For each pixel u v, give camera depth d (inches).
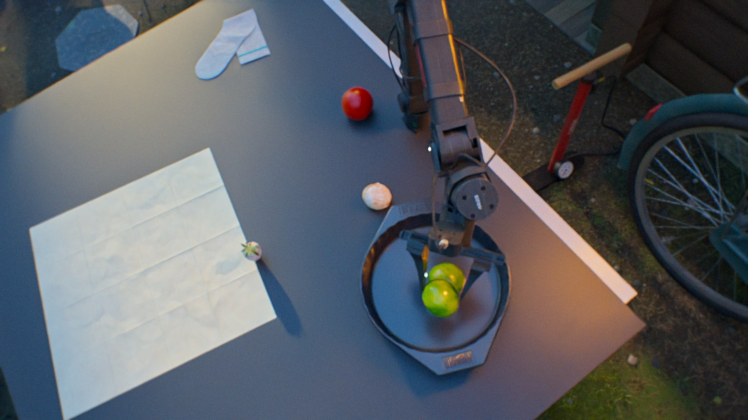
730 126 52.04
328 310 39.25
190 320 39.95
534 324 37.30
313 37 51.64
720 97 52.28
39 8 106.85
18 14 106.72
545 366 35.97
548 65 87.46
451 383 36.09
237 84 49.92
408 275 39.65
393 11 32.46
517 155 80.42
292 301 39.84
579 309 37.45
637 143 64.18
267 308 39.77
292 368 37.61
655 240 69.38
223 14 54.35
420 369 36.71
